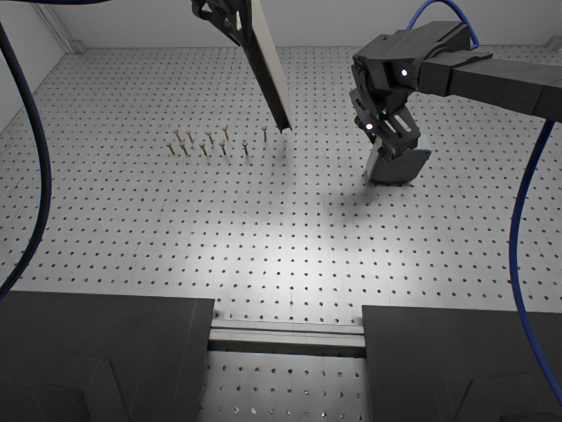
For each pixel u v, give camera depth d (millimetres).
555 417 304
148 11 795
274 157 633
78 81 804
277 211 552
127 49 886
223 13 322
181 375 378
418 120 674
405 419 346
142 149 653
